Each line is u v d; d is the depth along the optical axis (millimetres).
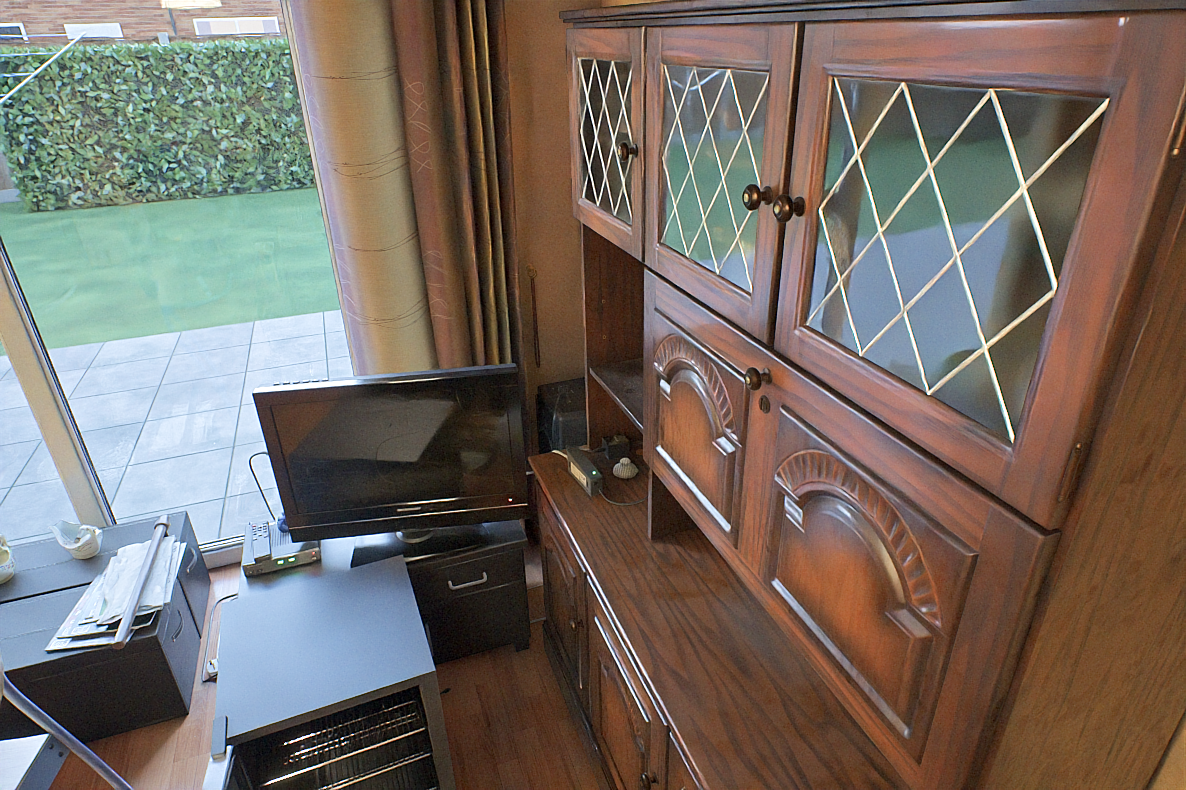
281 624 1590
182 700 2078
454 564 2027
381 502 1972
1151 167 484
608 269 1765
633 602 1457
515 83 2203
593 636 1672
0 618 2034
